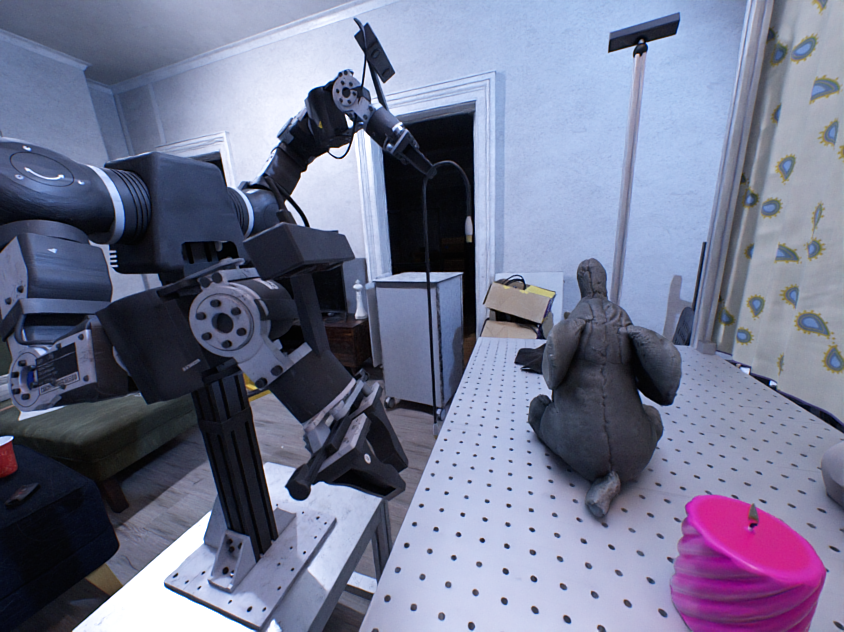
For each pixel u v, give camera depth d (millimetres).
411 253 5951
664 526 328
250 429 597
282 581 584
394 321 1878
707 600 230
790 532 225
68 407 1503
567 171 2026
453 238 5457
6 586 798
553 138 2005
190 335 247
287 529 690
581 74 1877
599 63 1837
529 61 1942
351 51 2264
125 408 1459
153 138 3063
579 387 386
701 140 1780
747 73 630
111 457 1316
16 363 276
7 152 309
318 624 545
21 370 273
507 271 2308
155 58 2633
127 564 1123
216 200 489
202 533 704
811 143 527
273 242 178
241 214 544
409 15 2088
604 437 359
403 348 1897
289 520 704
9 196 299
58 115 2516
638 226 1979
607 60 1822
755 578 205
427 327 1781
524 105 2010
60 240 321
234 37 2428
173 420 1563
